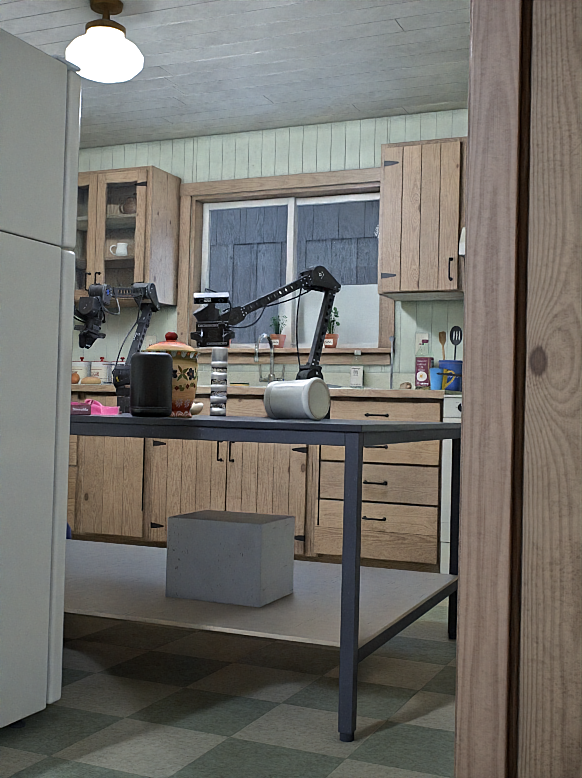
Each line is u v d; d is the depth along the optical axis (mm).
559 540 1185
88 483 5087
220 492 4765
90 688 2696
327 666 2995
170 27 3990
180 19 3905
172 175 5538
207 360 5499
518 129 1209
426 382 4833
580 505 1176
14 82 2255
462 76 4479
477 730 1203
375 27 3933
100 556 3604
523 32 1226
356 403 4490
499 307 1210
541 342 1202
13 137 2254
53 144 2391
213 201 5626
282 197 5471
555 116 1205
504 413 1202
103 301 3618
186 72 4522
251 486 4696
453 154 4621
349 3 3709
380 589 3085
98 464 5066
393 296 4862
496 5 1226
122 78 3780
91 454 5086
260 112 5104
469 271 1228
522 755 1194
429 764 2183
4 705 2252
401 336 5051
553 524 1189
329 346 5185
